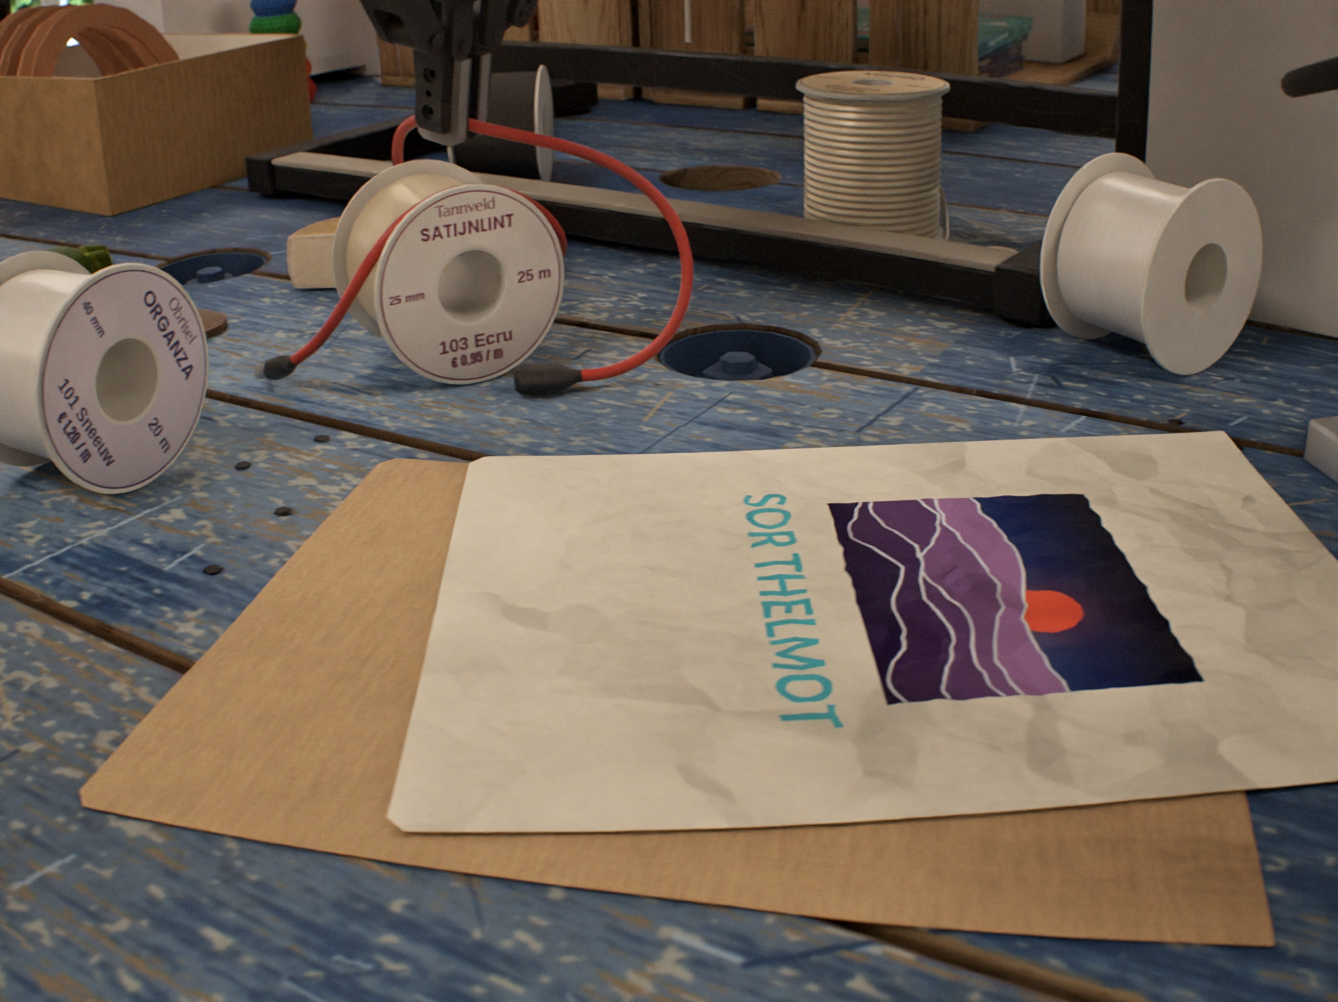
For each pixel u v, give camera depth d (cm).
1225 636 39.7
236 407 60.1
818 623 41.6
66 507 51.3
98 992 28.2
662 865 32.0
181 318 53.0
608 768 35.4
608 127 114.3
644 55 94.1
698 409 57.8
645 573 44.8
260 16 129.9
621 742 36.5
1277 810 32.5
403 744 36.8
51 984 28.4
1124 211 58.1
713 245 75.1
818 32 112.6
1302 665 38.1
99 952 29.4
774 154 102.6
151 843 33.1
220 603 44.3
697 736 36.6
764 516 48.2
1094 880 30.7
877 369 61.2
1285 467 50.6
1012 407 56.8
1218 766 33.9
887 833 32.8
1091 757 34.7
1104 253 58.4
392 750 36.5
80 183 95.7
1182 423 54.5
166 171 97.4
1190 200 55.7
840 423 55.9
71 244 88.5
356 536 48.1
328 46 143.9
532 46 99.7
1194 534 45.6
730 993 28.3
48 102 95.1
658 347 59.9
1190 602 41.5
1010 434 54.3
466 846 32.8
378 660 40.8
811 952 29.3
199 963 29.2
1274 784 33.1
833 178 76.8
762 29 115.2
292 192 96.6
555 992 28.5
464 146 91.6
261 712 38.2
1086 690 37.6
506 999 28.3
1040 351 62.7
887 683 38.5
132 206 95.8
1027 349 63.0
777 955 29.2
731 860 32.1
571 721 37.5
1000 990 27.8
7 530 49.7
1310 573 42.9
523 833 33.2
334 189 91.9
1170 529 46.0
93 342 49.3
